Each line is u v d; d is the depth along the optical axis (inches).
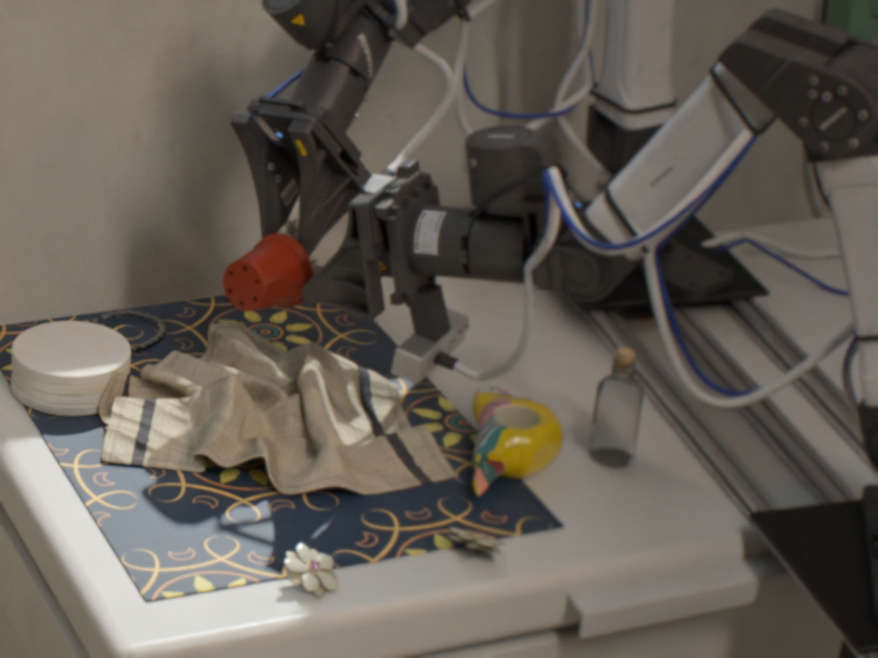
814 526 74.42
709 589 74.55
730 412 82.95
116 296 96.76
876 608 69.87
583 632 73.62
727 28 99.97
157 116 93.70
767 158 103.68
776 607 77.77
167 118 93.87
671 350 73.02
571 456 80.24
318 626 71.89
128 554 74.63
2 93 91.27
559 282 73.82
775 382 72.77
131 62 92.32
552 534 75.96
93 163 93.78
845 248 68.94
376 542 75.34
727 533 76.04
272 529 75.96
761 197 104.54
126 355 82.73
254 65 93.98
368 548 75.03
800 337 87.96
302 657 72.13
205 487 78.15
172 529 75.92
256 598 72.73
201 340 87.01
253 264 80.30
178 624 71.49
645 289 88.92
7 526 80.94
